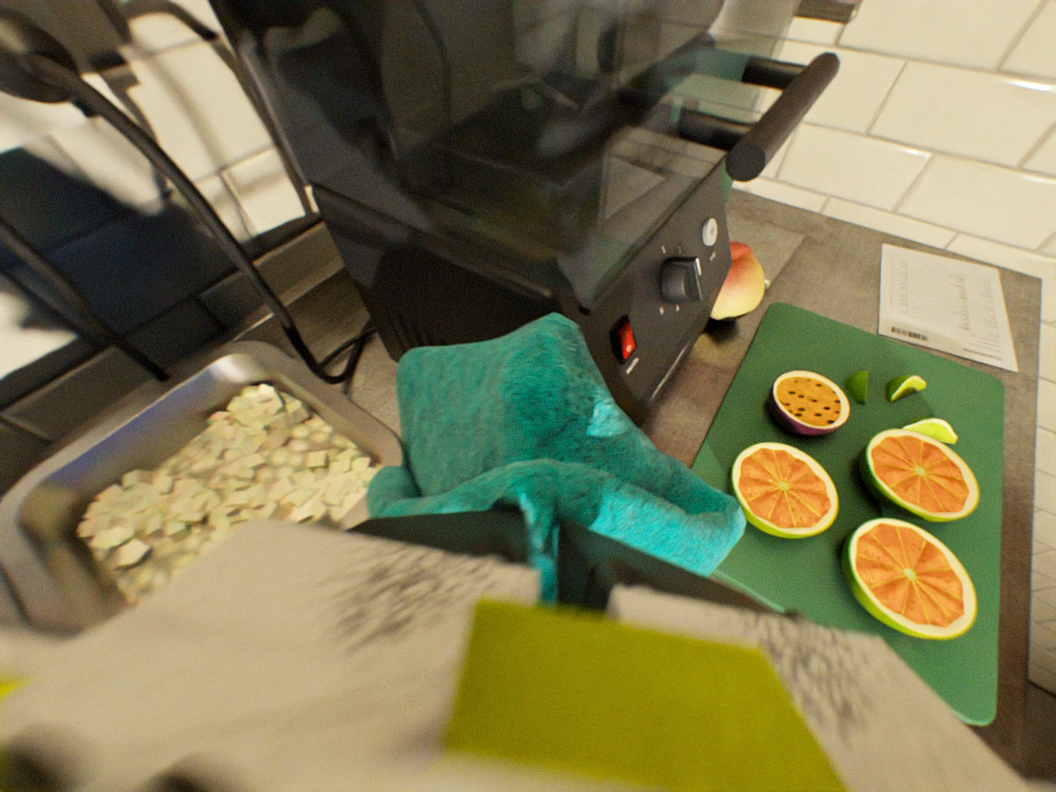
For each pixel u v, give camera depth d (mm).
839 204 574
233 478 253
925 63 445
